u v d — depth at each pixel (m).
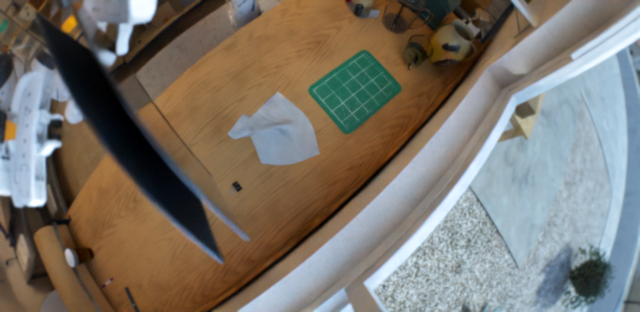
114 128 0.179
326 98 0.818
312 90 0.821
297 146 0.787
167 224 0.726
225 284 0.698
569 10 0.215
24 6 0.756
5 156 0.120
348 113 0.810
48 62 0.354
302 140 0.792
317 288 0.480
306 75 0.834
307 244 0.629
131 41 1.625
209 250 0.198
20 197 0.127
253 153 0.781
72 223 0.691
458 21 0.667
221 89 0.818
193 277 0.696
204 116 0.798
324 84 0.827
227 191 0.756
